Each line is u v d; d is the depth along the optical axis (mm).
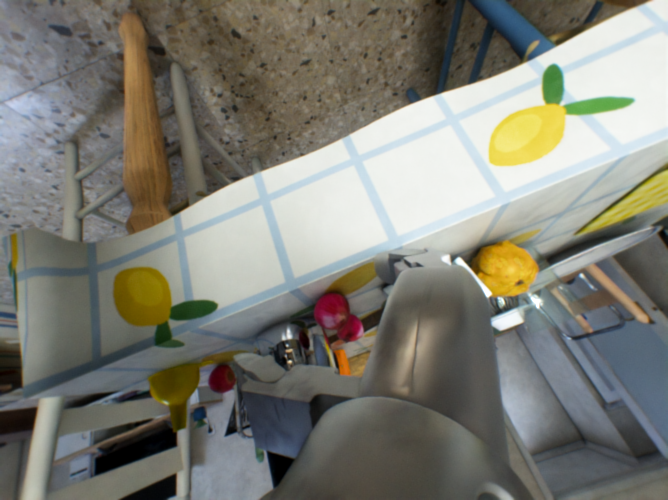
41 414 547
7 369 1950
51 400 559
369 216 277
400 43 911
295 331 335
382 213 275
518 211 285
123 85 767
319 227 283
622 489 2302
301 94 949
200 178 594
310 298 305
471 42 990
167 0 656
